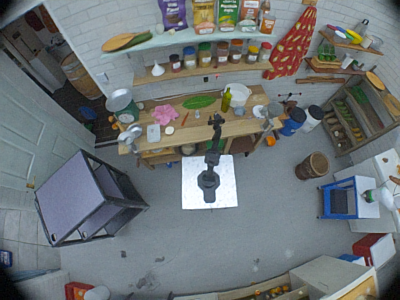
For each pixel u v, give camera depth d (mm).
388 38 1003
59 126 1505
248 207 1884
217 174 1343
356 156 2009
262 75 1524
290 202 1883
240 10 885
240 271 1528
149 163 1910
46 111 1339
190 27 933
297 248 1603
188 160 1414
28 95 1072
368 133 1735
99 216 1233
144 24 874
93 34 823
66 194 956
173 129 1364
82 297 1250
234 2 775
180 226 1795
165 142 1340
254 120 1429
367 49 969
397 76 1121
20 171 941
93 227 1182
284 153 2205
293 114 1989
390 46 1089
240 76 1502
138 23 856
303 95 1956
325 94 1995
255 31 912
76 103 2764
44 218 856
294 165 2116
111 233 1562
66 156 1603
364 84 1648
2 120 782
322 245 1580
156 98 1569
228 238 1720
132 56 1080
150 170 2124
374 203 1111
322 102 2203
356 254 1398
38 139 1193
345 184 1740
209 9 803
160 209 1889
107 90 1321
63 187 980
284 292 1247
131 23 843
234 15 859
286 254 1582
